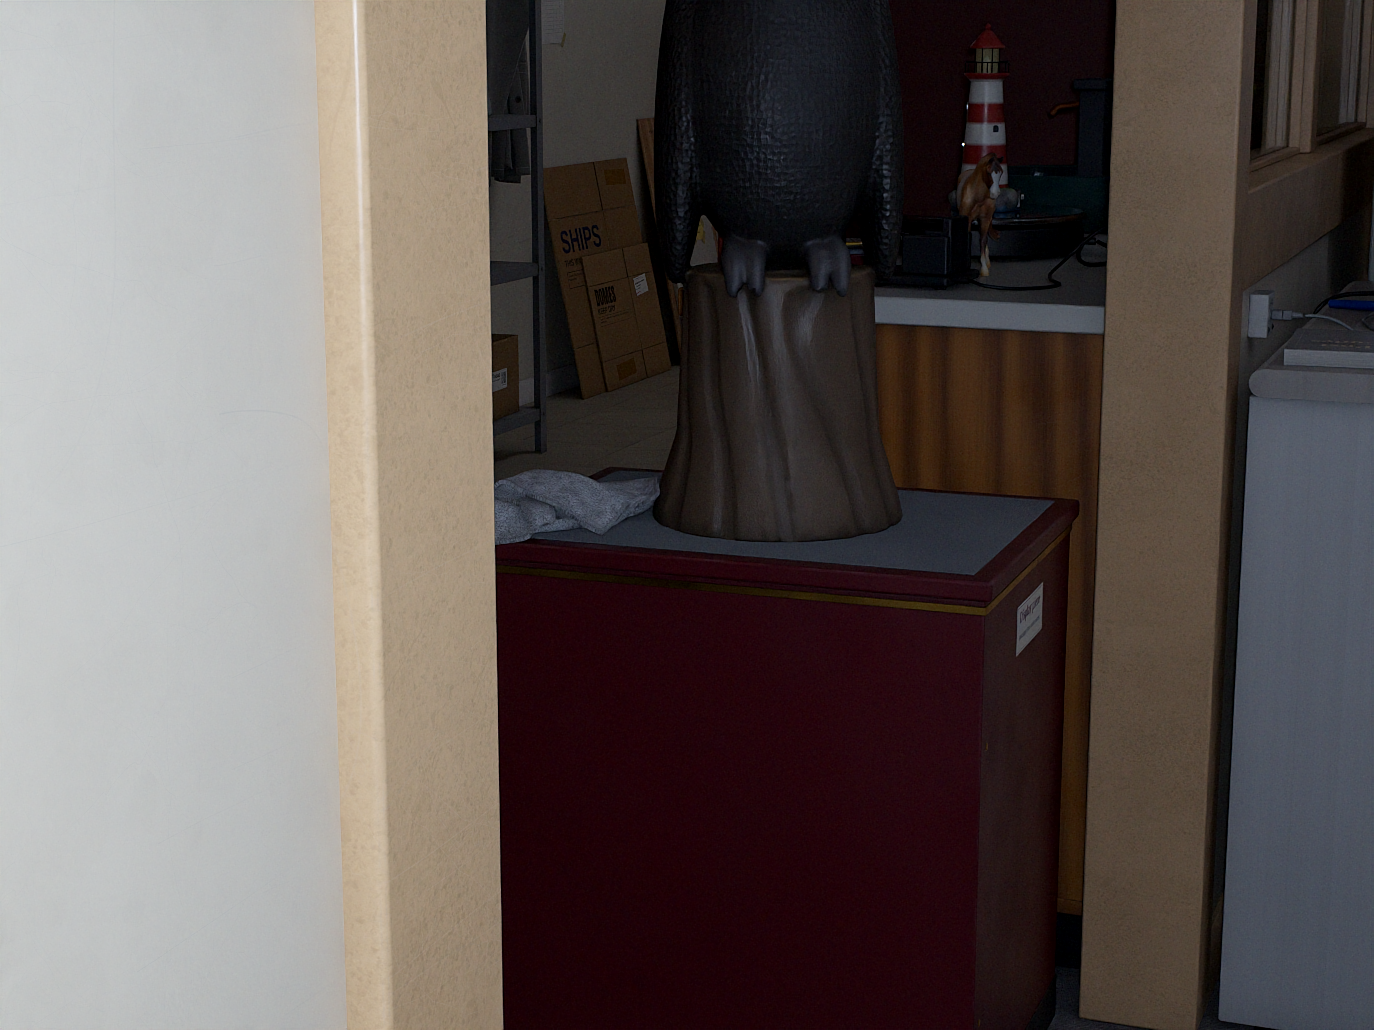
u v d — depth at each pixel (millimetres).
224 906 711
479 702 830
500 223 6711
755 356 2315
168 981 685
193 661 685
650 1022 2379
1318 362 2465
